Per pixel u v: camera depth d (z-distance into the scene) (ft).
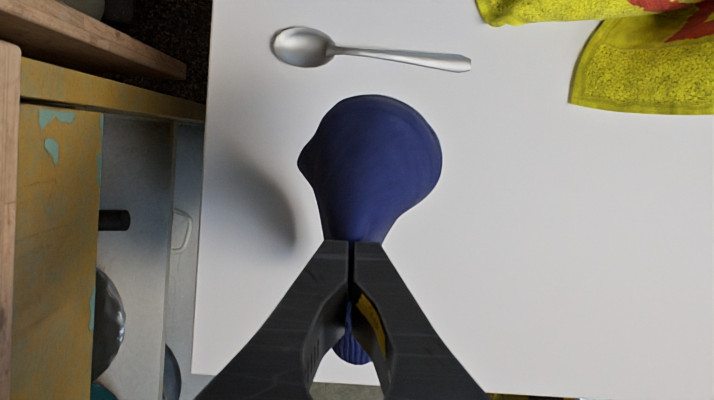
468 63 1.309
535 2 1.211
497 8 1.293
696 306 1.396
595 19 1.253
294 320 0.574
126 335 2.330
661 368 1.406
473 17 1.308
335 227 0.713
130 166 2.270
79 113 1.064
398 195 0.730
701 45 1.118
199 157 3.321
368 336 0.635
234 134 1.306
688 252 1.383
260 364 0.528
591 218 1.364
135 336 2.332
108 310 2.084
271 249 1.333
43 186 0.954
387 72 1.310
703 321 1.401
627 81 1.220
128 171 2.271
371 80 1.310
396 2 1.297
